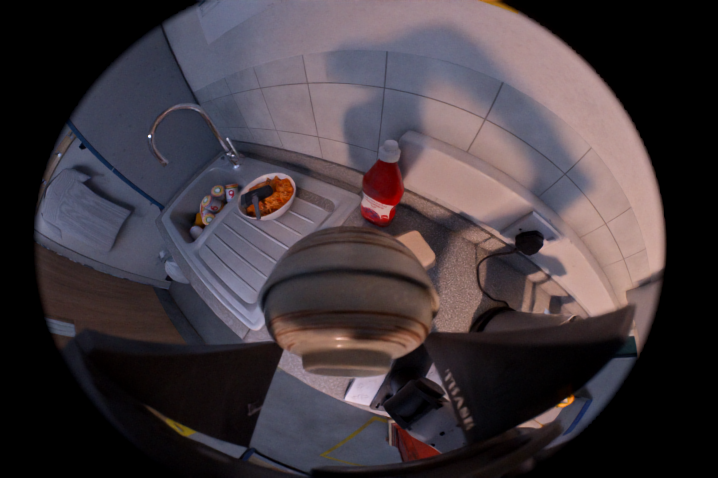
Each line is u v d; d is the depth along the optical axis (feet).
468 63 0.248
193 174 1.792
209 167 1.771
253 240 1.306
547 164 0.391
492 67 0.203
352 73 0.522
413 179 0.902
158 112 0.696
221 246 1.295
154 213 2.771
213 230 1.366
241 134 1.495
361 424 2.461
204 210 1.663
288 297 0.201
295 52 0.439
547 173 0.424
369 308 0.182
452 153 0.647
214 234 1.343
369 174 0.873
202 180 1.739
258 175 1.588
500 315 0.839
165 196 1.539
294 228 1.334
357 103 0.711
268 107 0.961
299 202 1.434
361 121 0.829
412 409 0.405
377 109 0.701
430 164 0.742
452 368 0.166
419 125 0.681
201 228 1.648
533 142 0.369
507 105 0.316
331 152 1.228
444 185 0.809
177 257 1.253
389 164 0.740
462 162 0.625
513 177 0.596
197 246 1.289
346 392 0.815
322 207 1.387
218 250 1.281
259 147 1.570
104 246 1.362
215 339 3.426
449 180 0.760
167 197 1.579
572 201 0.390
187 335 2.992
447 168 0.702
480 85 0.311
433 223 1.302
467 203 0.814
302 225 1.342
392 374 0.799
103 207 1.127
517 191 0.562
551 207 0.529
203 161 1.814
